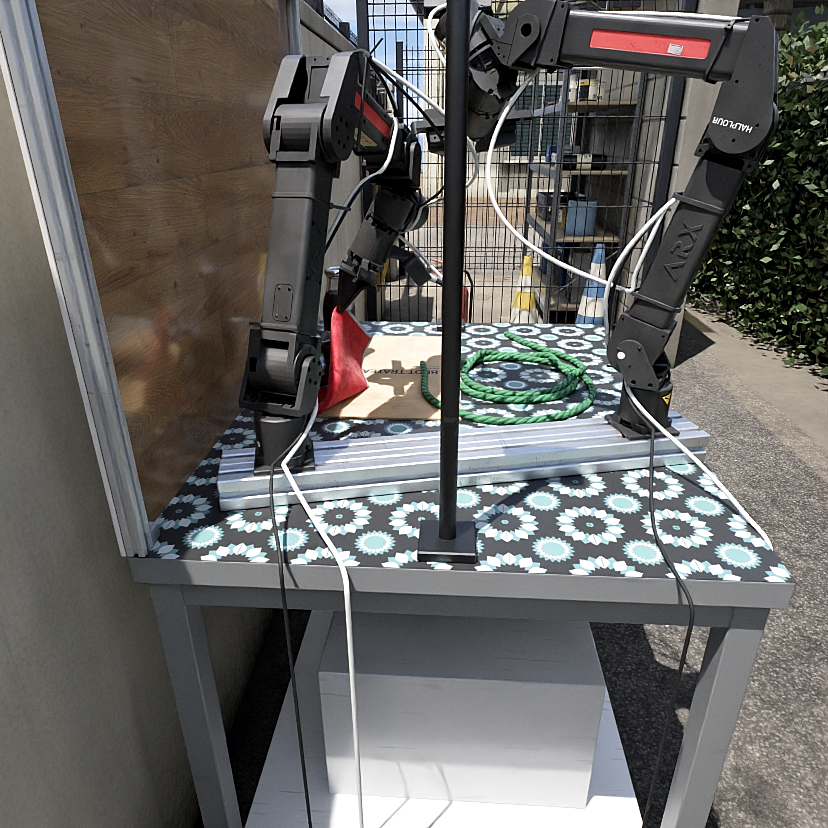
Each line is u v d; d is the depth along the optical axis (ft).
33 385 2.153
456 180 1.627
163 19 2.264
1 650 2.020
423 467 2.422
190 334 2.558
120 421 1.924
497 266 17.828
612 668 4.748
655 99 10.577
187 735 2.493
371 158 2.857
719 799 3.810
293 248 2.227
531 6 2.235
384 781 3.012
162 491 2.341
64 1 1.697
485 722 2.799
